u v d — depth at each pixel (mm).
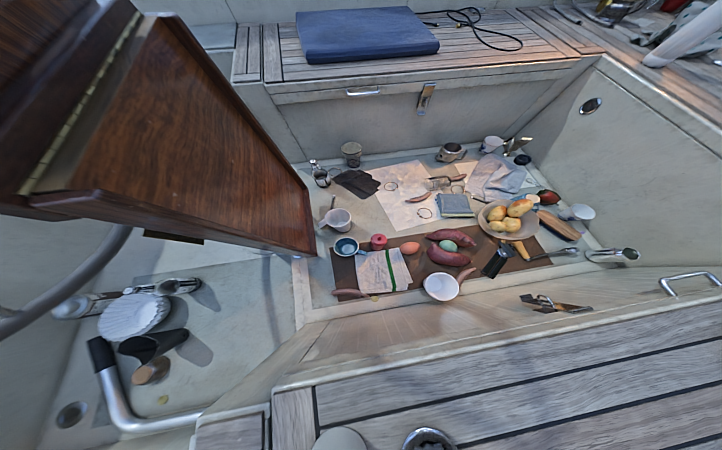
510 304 468
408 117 742
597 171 698
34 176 118
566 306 344
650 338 261
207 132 262
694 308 278
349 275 682
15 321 267
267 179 421
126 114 163
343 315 627
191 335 598
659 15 733
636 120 579
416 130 823
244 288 660
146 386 542
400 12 617
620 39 643
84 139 135
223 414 229
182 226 180
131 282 667
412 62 570
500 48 612
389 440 215
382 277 676
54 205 115
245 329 606
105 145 143
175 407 523
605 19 692
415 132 834
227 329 606
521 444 214
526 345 256
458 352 258
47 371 531
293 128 703
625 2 648
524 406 229
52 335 554
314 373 258
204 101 272
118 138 153
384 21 578
